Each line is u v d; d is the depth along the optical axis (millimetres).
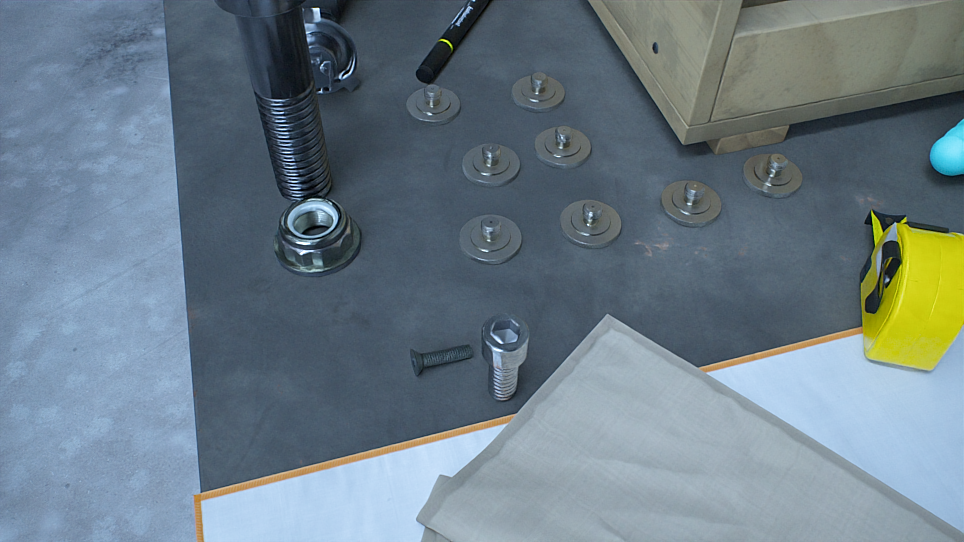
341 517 305
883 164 430
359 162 427
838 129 447
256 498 309
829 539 300
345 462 319
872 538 300
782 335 360
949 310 320
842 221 404
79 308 1421
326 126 445
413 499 309
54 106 1762
